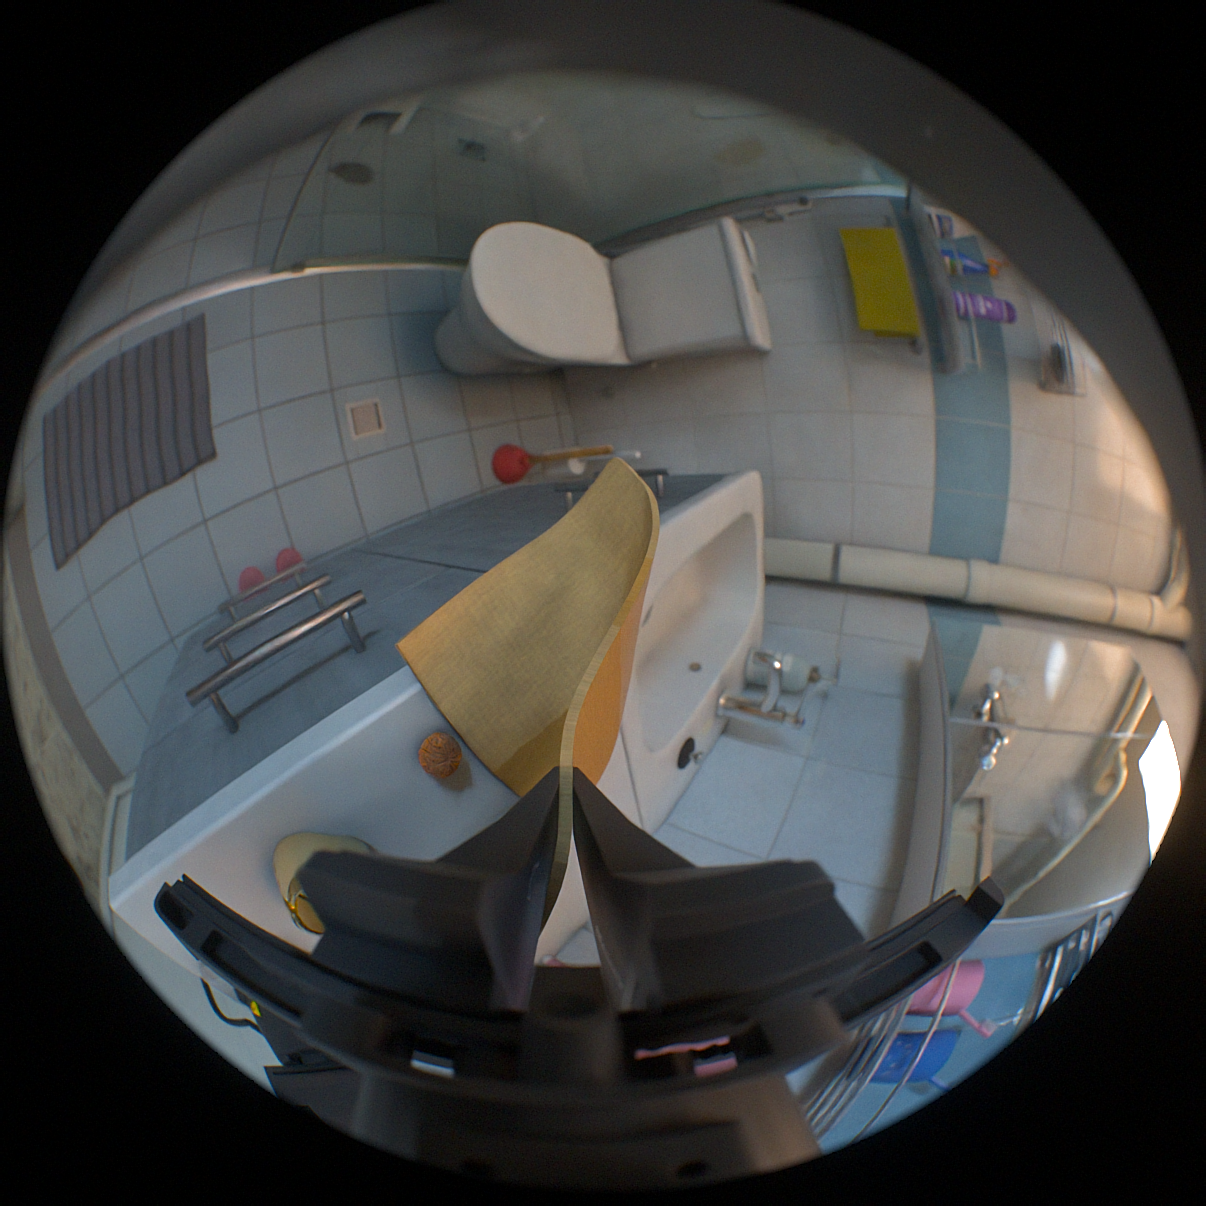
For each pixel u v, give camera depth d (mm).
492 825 70
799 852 384
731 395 1015
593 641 256
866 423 814
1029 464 525
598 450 947
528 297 619
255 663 180
